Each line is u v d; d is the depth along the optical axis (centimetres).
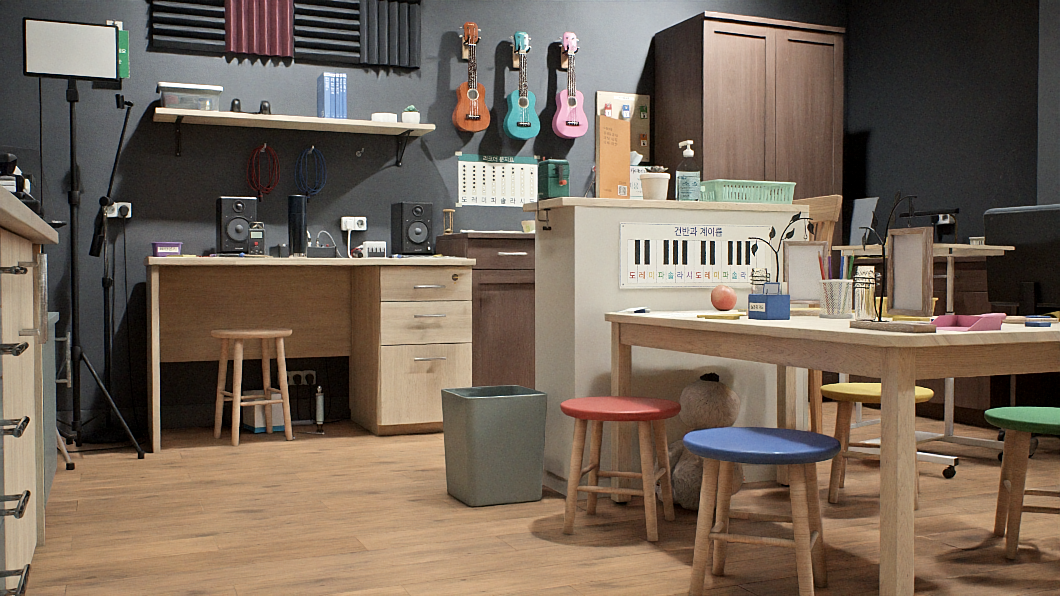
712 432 212.3
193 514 275.6
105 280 401.8
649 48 520.6
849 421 304.3
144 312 425.3
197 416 433.7
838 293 246.4
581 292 291.2
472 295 435.1
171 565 227.2
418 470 337.1
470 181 482.5
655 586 211.3
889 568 186.1
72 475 329.7
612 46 511.9
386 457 361.2
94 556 234.6
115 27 363.9
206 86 412.3
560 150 501.5
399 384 406.4
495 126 487.3
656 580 215.4
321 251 410.9
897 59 537.2
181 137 429.6
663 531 256.5
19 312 182.4
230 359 430.7
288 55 442.4
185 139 430.3
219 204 411.1
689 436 207.2
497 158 487.9
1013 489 231.2
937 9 511.0
